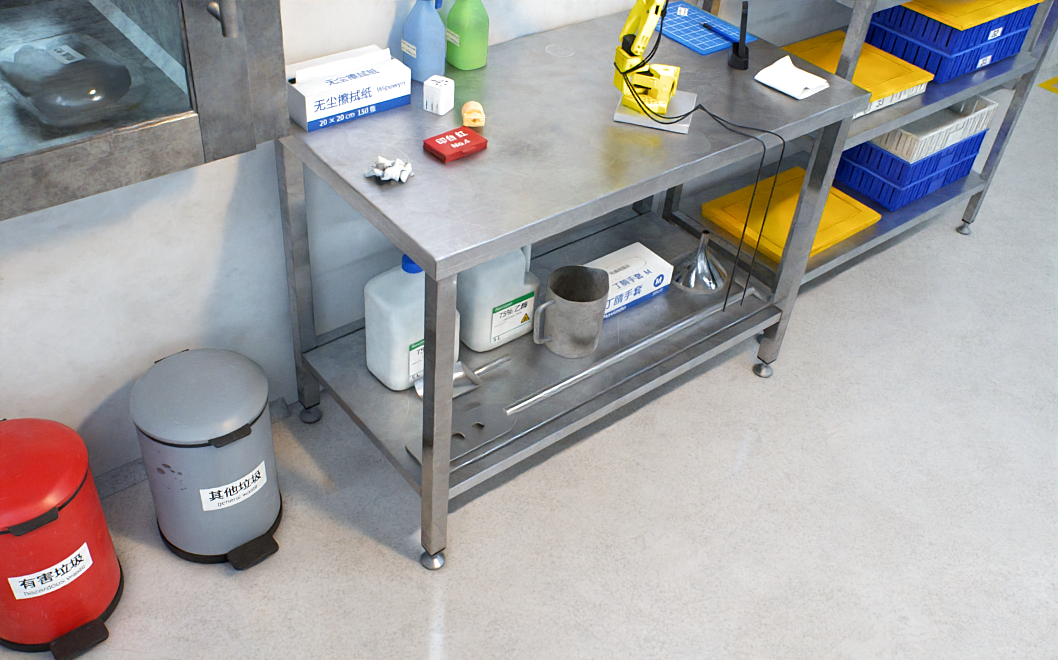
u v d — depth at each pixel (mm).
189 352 1928
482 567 2048
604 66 2083
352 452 2262
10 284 1750
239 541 1989
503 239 1583
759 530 2182
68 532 1701
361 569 2020
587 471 2275
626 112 1893
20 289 1767
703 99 2001
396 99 1861
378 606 1957
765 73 2076
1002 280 3003
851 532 2198
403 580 2008
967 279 2992
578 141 1828
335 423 2328
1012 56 2807
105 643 1849
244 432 1805
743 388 2536
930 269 3018
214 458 1823
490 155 1764
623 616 1984
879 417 2493
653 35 2226
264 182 1974
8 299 1762
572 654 1909
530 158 1767
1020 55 2817
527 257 2223
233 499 1909
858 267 2996
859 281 2940
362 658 1867
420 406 2084
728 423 2433
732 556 2121
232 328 2125
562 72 2045
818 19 2905
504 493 2205
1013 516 2272
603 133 1859
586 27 2231
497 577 2032
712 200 2792
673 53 2161
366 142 1765
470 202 1642
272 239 2064
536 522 2149
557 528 2141
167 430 1779
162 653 1842
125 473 2145
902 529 2216
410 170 1675
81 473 1698
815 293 2876
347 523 2107
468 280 2126
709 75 2090
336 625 1917
